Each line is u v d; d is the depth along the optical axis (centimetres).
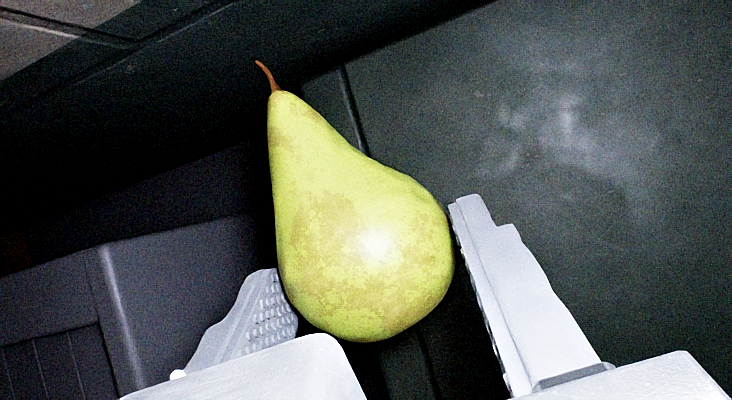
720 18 28.7
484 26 33.6
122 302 39.0
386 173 17.0
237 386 5.5
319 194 16.3
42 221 76.3
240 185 62.2
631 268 31.3
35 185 54.0
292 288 16.3
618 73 30.8
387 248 14.9
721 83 28.9
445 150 35.2
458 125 34.7
